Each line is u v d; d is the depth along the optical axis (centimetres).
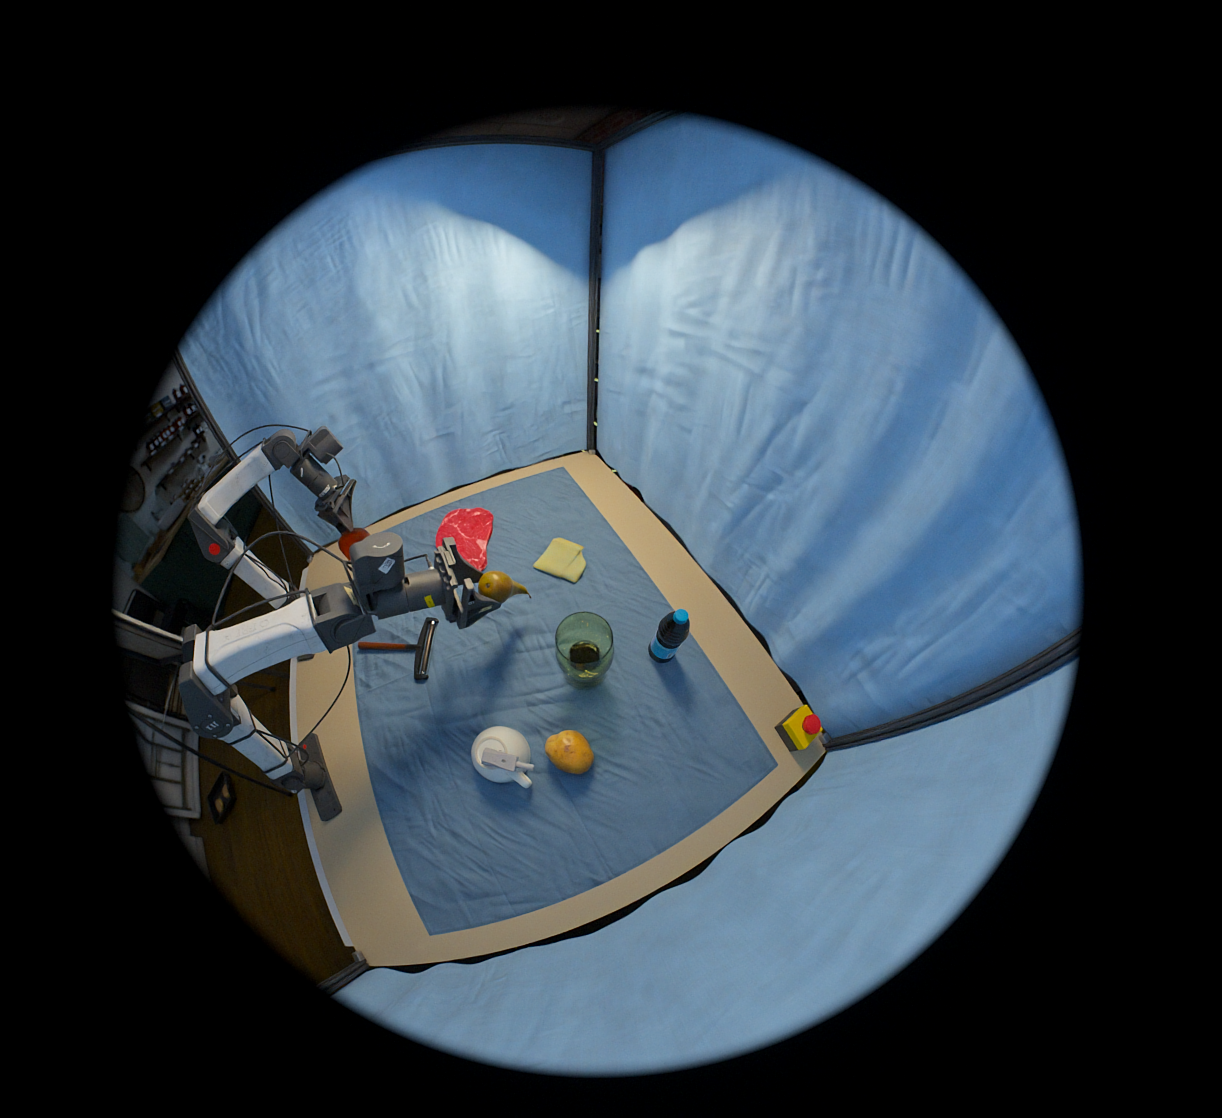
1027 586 10.6
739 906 22.0
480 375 66.8
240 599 149.7
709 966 13.4
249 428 36.4
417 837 36.7
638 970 17.0
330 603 27.7
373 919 24.1
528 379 73.5
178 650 39.4
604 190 31.1
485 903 31.2
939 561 22.4
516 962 22.4
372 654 56.8
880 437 24.5
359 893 26.7
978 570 17.2
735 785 44.9
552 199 31.8
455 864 34.9
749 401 40.9
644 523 82.5
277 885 48.6
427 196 20.6
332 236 17.3
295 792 30.1
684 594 69.2
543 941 59.6
